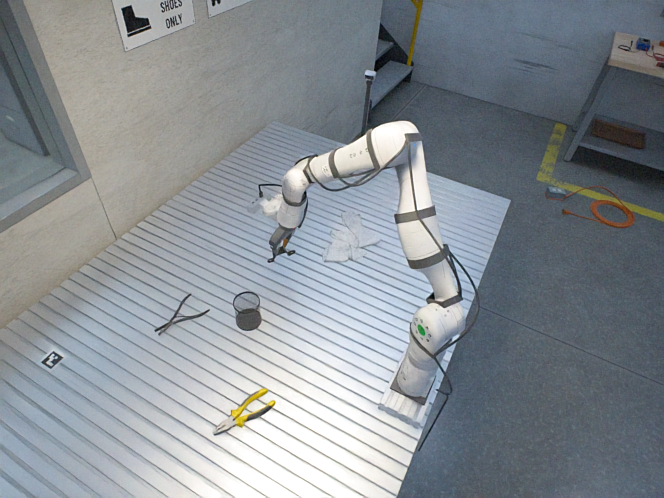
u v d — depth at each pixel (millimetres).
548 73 3906
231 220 1713
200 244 1611
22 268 1422
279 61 2276
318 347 1336
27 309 1498
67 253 1559
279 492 1042
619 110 3807
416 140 925
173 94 1716
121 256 1548
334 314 1421
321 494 1044
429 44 4260
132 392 1209
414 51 4374
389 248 1651
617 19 3425
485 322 2410
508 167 3513
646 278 2717
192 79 1776
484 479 1830
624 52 3108
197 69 1779
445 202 1868
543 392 2128
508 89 4158
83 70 1347
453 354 2254
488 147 3712
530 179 3411
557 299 2556
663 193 3384
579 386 2161
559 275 2694
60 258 1540
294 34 2302
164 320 1383
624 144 3476
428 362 1056
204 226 1681
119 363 1256
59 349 1276
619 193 3348
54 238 1487
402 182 984
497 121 4048
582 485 1831
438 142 3723
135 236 1639
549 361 2255
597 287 2640
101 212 1625
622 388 2165
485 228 1763
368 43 3197
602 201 3235
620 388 2165
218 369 1261
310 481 1063
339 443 1131
